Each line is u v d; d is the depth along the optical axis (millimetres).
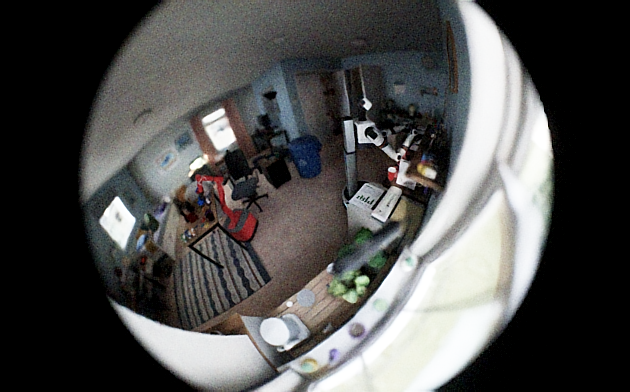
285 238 1759
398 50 1744
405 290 420
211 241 1872
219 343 177
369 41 1461
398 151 1135
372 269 667
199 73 969
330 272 762
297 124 2992
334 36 1265
